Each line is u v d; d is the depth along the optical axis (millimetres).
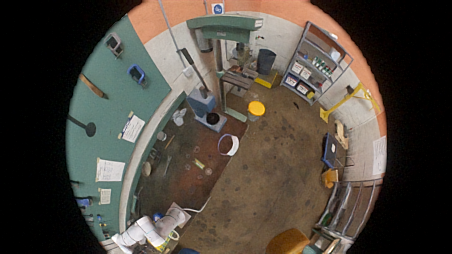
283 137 1714
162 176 776
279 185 1515
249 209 1445
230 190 1542
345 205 682
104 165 324
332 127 1717
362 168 638
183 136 856
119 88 293
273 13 590
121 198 536
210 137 844
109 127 327
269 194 1490
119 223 421
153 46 327
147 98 553
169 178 771
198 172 779
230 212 1446
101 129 261
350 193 728
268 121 1798
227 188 1552
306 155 1607
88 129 147
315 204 1324
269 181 1545
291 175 1541
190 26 368
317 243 773
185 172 782
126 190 615
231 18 266
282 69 1906
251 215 1414
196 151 806
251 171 1602
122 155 505
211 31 413
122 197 552
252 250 1182
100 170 280
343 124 1601
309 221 1228
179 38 439
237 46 480
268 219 1368
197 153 816
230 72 806
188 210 701
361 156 778
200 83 1076
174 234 627
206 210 1465
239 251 1193
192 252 1107
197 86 1062
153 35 254
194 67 413
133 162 668
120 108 368
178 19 270
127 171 609
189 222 670
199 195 734
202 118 839
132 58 252
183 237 1300
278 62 1787
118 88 285
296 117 1804
